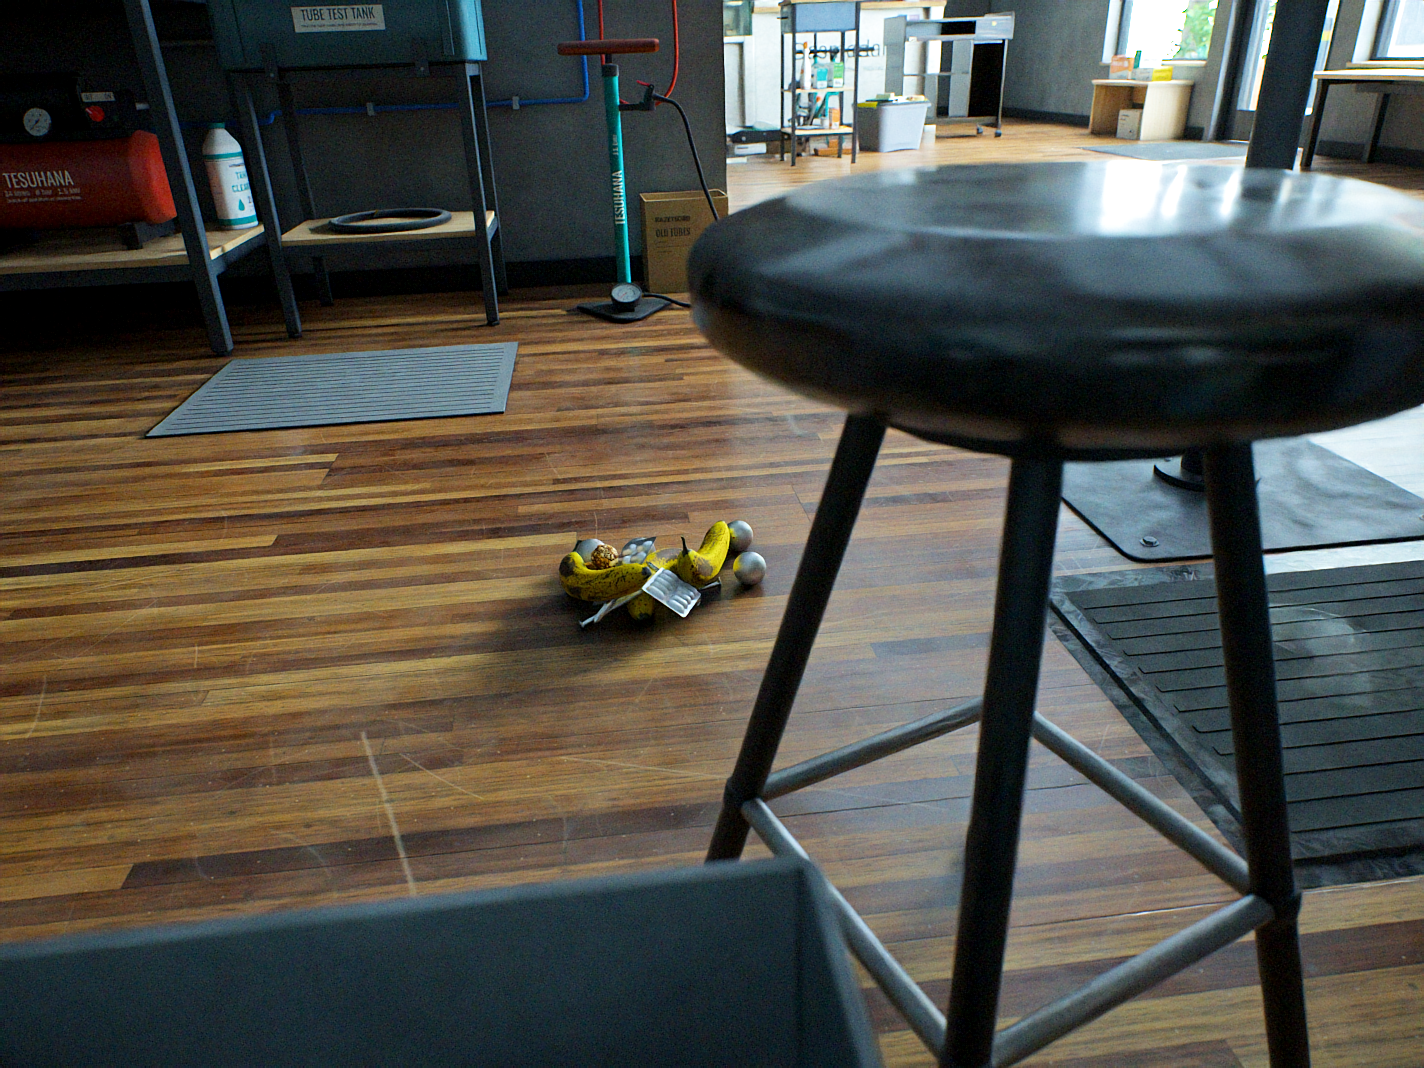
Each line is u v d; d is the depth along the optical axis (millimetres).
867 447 494
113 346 2538
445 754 986
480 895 288
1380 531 1343
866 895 802
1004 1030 470
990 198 394
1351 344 290
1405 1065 655
